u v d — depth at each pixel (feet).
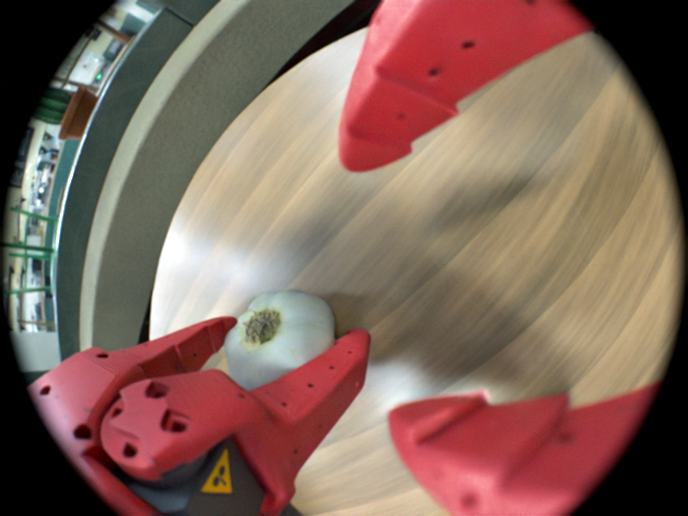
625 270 0.199
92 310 0.672
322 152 0.395
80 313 0.817
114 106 0.533
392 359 0.330
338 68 0.398
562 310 0.244
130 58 0.453
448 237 0.314
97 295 0.664
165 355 0.226
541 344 0.252
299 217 0.402
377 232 0.351
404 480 0.300
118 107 0.550
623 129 0.189
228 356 0.296
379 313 0.343
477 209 0.300
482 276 0.293
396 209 0.343
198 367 0.277
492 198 0.292
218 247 0.475
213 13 0.492
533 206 0.269
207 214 0.498
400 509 0.293
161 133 0.566
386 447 0.319
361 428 0.338
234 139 0.487
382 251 0.347
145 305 0.919
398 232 0.340
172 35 0.508
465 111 0.308
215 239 0.480
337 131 0.387
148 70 0.546
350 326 0.357
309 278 0.388
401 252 0.337
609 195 0.214
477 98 0.301
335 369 0.220
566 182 0.247
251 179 0.452
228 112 0.696
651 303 0.168
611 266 0.212
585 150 0.230
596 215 0.226
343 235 0.371
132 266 0.758
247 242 0.443
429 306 0.317
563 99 0.240
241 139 0.477
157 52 0.519
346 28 0.865
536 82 0.258
